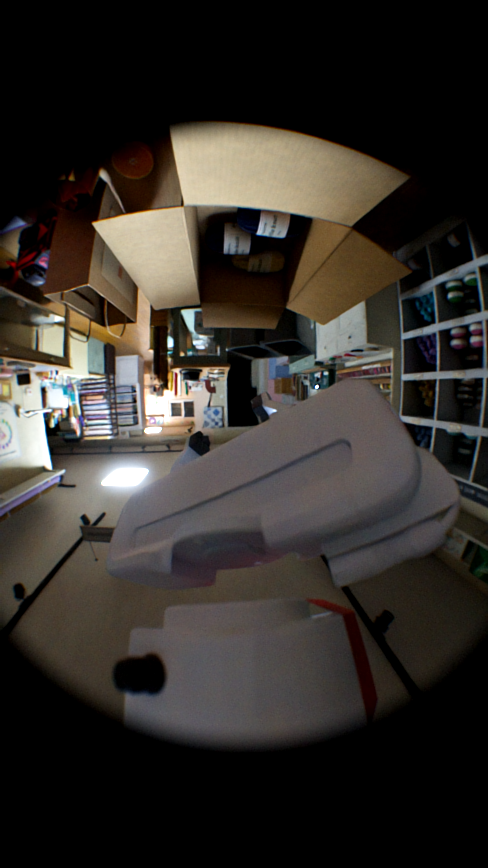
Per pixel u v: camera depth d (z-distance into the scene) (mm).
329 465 84
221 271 536
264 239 399
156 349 2056
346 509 66
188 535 80
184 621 55
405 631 783
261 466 102
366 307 1549
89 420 3763
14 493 1372
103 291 305
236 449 120
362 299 407
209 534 78
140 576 96
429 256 892
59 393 2759
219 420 5581
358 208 190
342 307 473
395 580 1164
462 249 739
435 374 1063
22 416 1646
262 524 80
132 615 966
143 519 128
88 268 252
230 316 629
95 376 3360
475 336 792
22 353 1226
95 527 1325
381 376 1982
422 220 780
